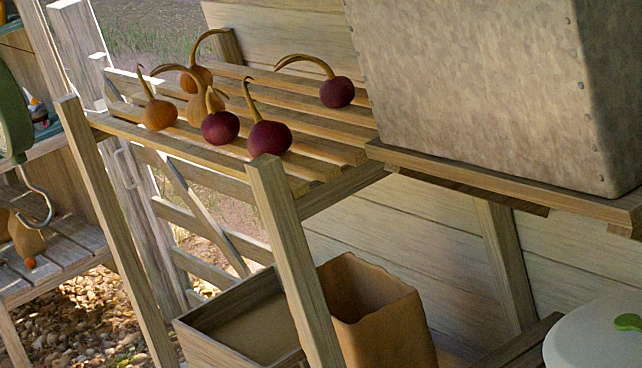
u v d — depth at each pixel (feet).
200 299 13.944
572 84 4.594
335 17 7.750
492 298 7.632
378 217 8.459
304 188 6.226
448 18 5.085
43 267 14.698
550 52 4.621
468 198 7.361
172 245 14.109
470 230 7.503
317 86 7.743
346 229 8.975
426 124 5.597
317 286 6.367
